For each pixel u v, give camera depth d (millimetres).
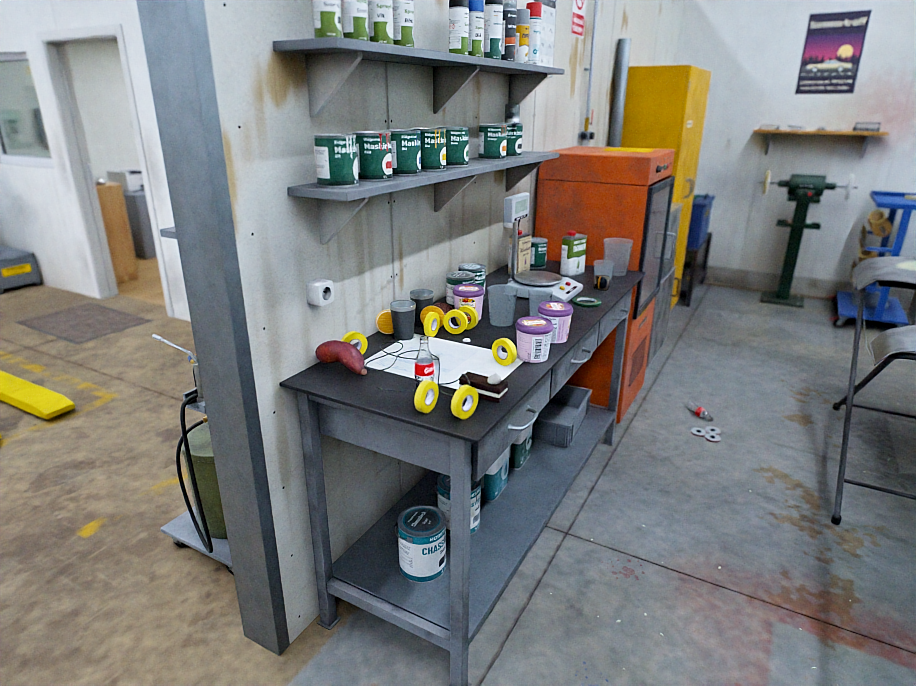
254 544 1744
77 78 6263
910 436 3136
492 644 1926
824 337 4465
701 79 4097
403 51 1551
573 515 2530
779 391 3625
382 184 1598
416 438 1567
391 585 1907
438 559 1908
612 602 2089
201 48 1264
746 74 5138
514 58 2266
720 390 3636
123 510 2556
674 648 1913
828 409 3412
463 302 2090
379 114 1829
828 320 4817
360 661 1866
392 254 2027
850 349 4248
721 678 1813
